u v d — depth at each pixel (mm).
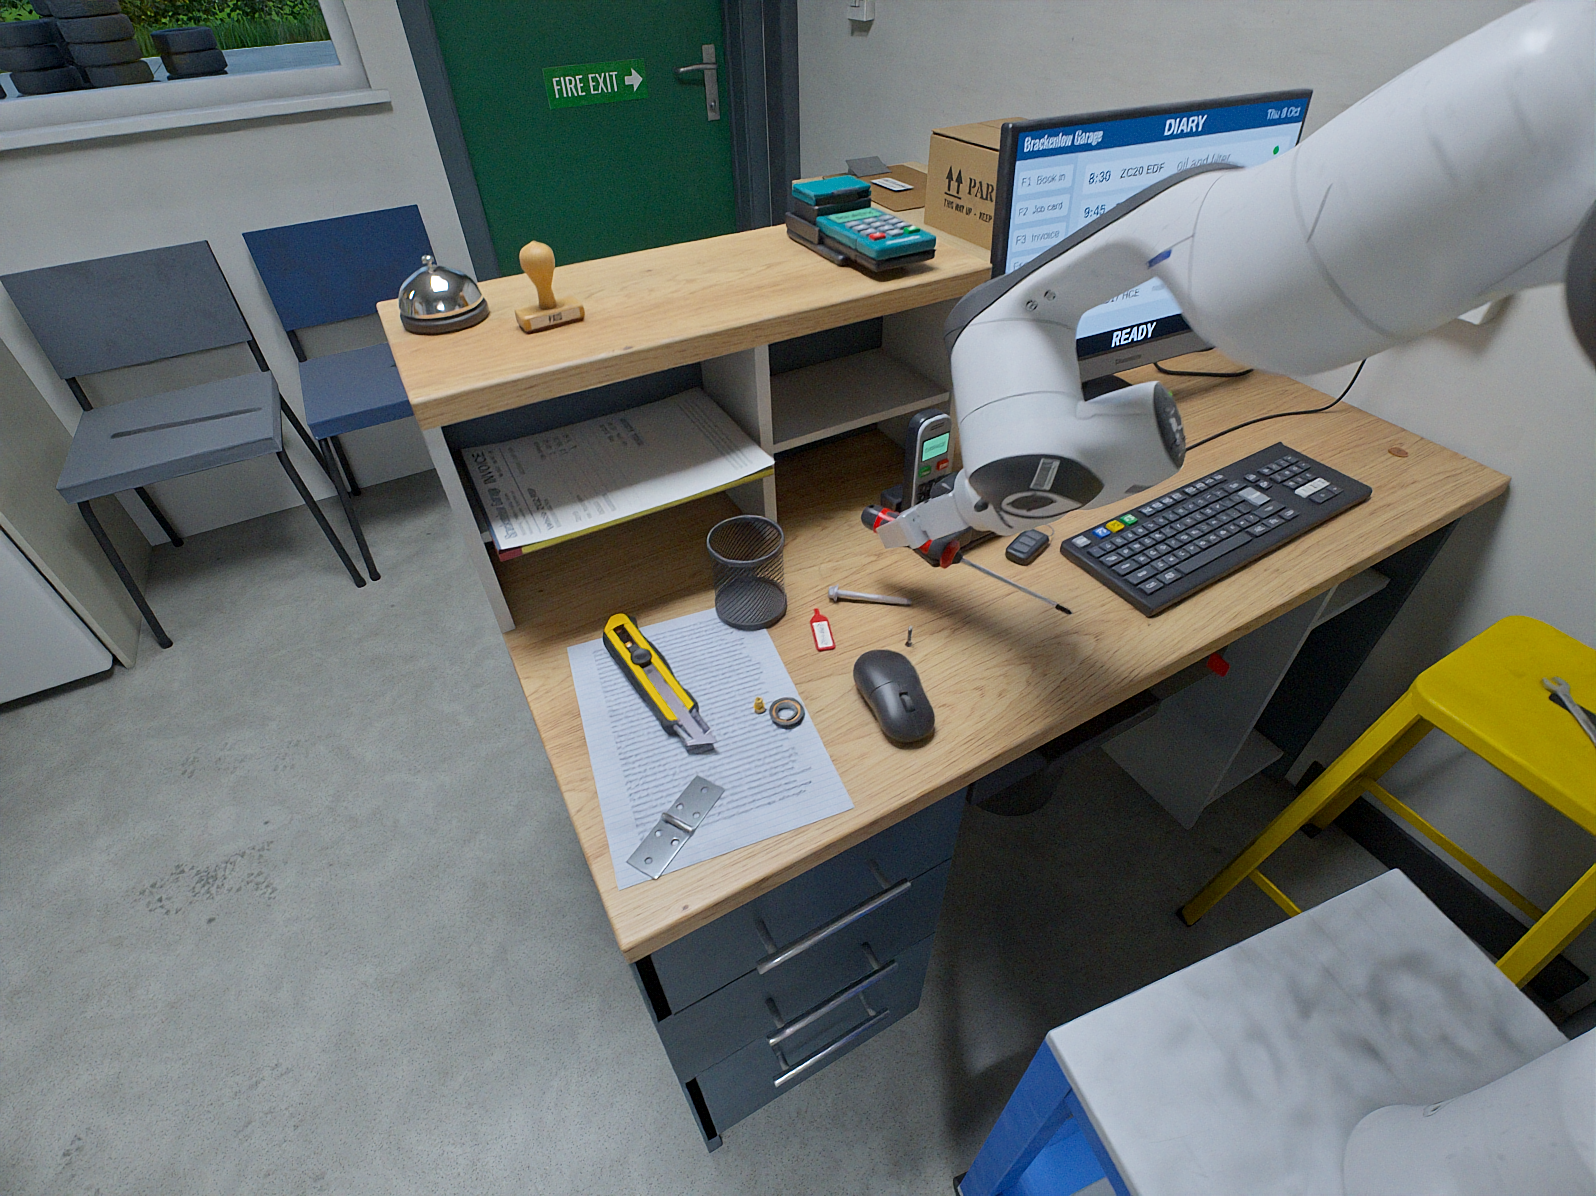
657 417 917
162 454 1708
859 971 956
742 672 795
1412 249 313
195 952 1336
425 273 730
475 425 858
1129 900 1385
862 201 898
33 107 1637
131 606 1959
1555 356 967
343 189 1965
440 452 693
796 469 1081
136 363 1858
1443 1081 573
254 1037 1232
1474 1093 466
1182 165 951
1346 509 992
